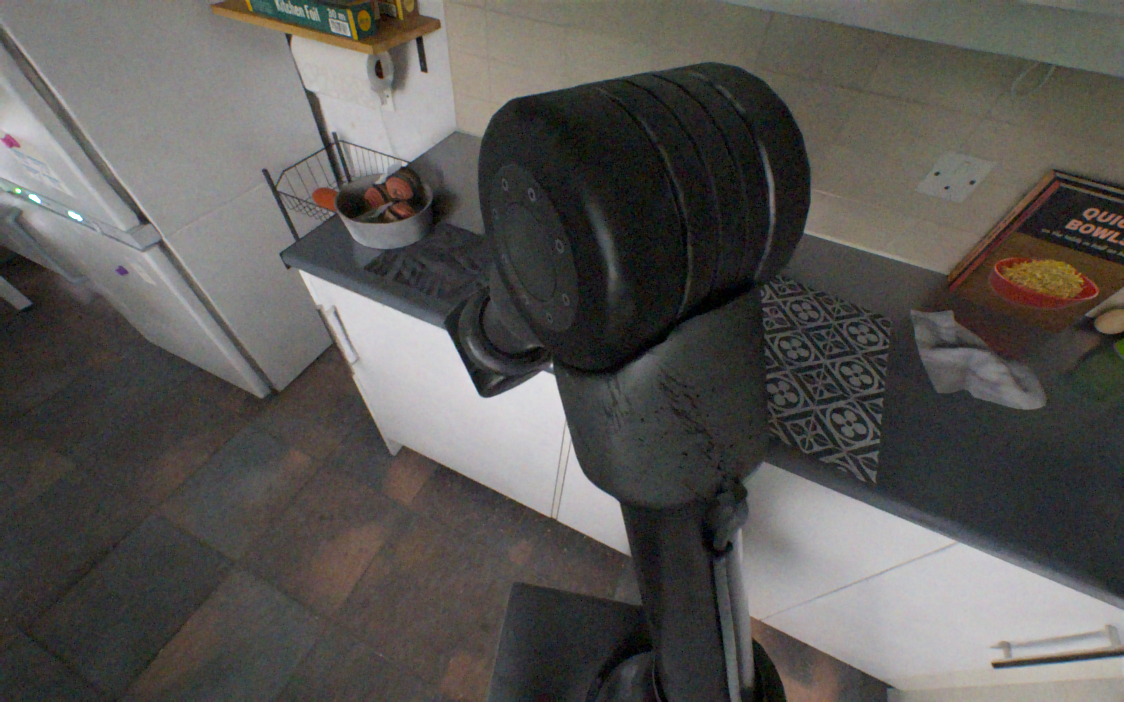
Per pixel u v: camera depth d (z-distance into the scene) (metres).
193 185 1.135
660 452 0.182
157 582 1.261
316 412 1.644
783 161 0.158
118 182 1.008
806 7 0.534
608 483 0.204
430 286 0.829
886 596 0.824
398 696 1.136
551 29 0.966
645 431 0.179
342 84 1.087
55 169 0.955
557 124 0.132
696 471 0.185
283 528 1.376
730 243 0.152
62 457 1.473
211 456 1.510
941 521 0.604
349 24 0.908
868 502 0.632
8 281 1.958
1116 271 0.761
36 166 0.982
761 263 0.172
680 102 0.148
